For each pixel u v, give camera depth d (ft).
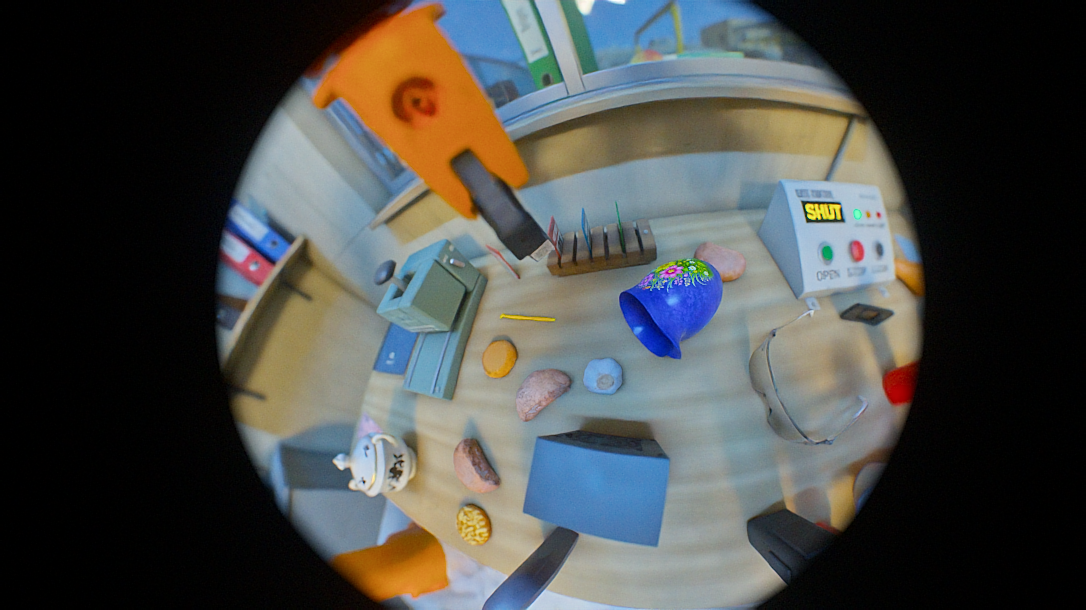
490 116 0.208
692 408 0.684
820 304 0.638
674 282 0.652
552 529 0.565
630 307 0.901
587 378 0.771
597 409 0.808
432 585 0.561
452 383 1.069
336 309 2.284
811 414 0.459
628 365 0.869
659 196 1.192
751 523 0.342
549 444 0.434
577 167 1.081
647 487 0.321
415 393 1.165
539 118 0.729
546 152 1.006
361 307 2.750
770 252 0.880
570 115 0.714
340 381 2.169
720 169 0.941
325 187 0.960
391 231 1.500
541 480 0.388
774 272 0.826
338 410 2.005
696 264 0.686
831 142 0.502
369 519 1.155
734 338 0.759
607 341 0.964
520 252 0.553
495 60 6.459
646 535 0.261
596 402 0.825
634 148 0.944
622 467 0.361
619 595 0.338
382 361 1.409
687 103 0.674
